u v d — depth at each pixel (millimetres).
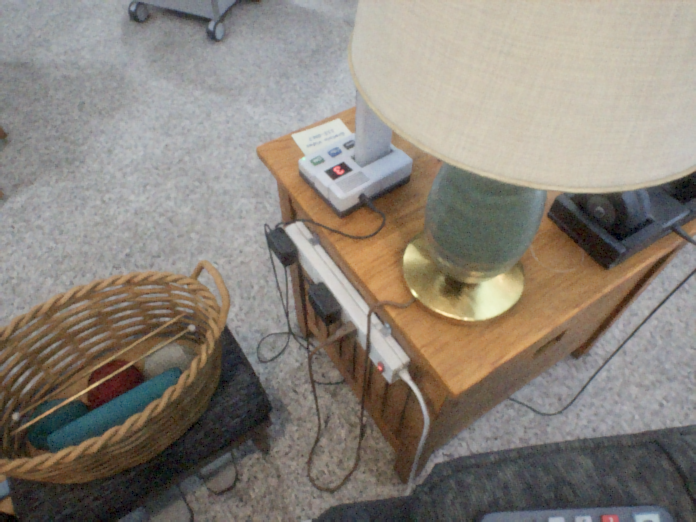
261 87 1889
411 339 613
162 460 794
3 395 740
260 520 1036
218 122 1770
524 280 645
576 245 697
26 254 1431
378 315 744
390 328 720
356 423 1153
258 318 1312
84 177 1610
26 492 757
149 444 720
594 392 1198
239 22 2154
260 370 1228
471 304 617
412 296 637
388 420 964
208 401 807
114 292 777
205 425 820
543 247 695
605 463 475
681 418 1163
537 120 294
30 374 774
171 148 1691
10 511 962
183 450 807
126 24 2142
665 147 305
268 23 2151
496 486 460
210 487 1053
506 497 451
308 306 1106
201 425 818
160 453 795
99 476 727
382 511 552
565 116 288
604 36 255
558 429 1147
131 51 2024
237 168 1636
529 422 1156
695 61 264
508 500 449
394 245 696
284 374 1222
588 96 278
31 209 1530
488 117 304
